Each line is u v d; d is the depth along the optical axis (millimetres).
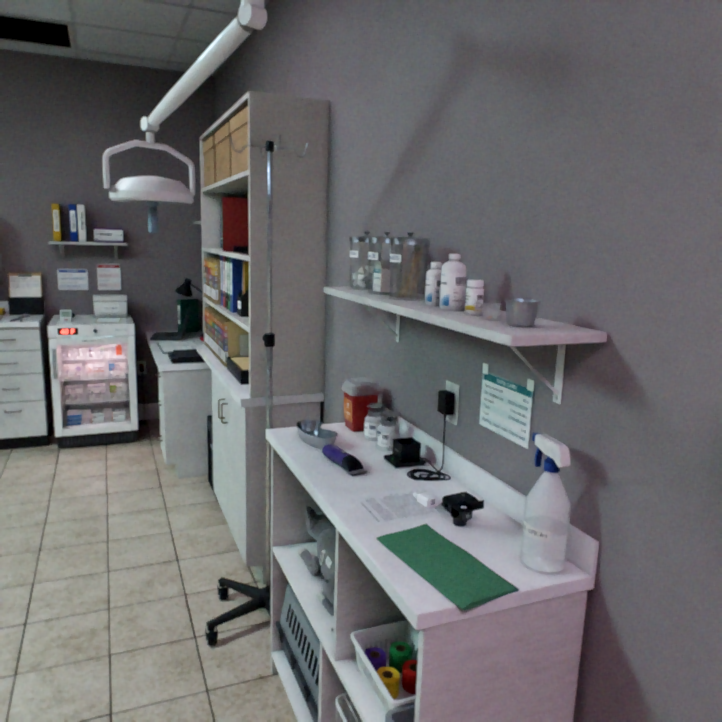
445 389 1745
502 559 1272
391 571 1213
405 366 1974
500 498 1496
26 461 4188
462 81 1593
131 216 4847
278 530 2138
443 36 1669
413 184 1867
